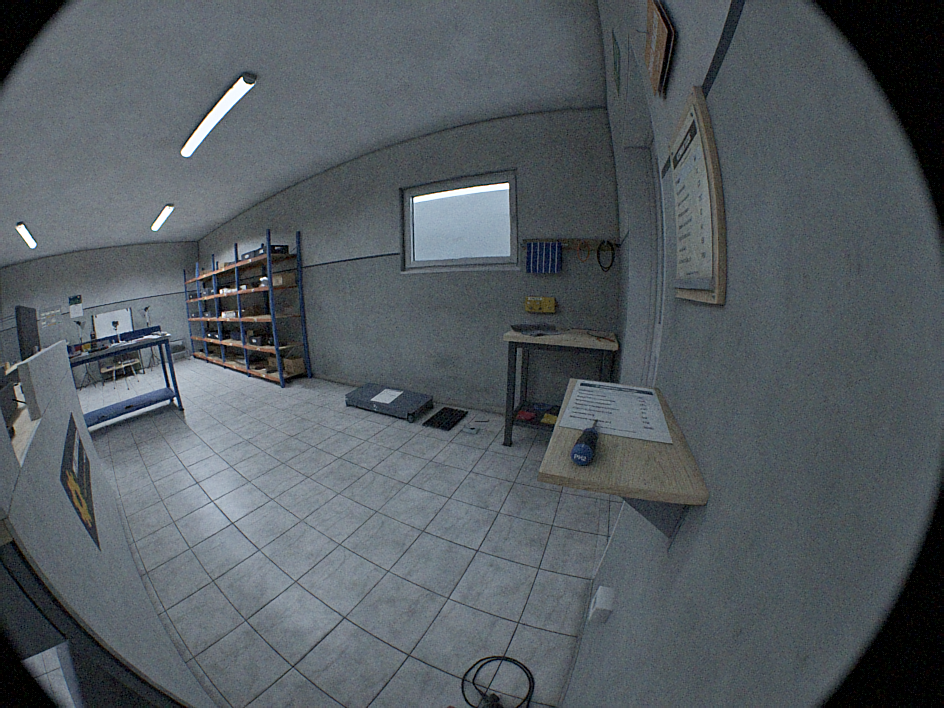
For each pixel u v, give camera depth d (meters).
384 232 2.905
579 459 0.387
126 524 1.012
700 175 0.305
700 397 0.379
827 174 0.065
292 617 0.831
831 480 0.075
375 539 1.318
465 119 2.134
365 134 2.325
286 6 0.670
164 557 0.919
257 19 0.691
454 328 2.779
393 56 1.261
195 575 0.891
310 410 2.886
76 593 0.166
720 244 0.288
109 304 3.737
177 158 1.819
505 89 1.640
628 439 0.445
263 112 1.617
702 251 0.348
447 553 1.235
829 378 0.097
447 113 2.032
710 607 0.166
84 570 0.261
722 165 0.246
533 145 2.037
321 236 3.344
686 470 0.335
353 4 0.771
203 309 5.744
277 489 1.646
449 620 0.884
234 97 1.229
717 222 0.282
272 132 1.961
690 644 0.160
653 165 1.165
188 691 0.292
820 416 0.103
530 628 0.816
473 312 2.653
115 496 1.189
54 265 2.412
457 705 0.537
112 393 3.075
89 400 2.697
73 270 2.849
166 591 0.739
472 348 2.738
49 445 0.375
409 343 3.060
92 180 1.344
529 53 1.198
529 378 2.540
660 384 0.659
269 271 3.193
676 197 0.449
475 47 1.189
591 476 0.364
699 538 0.263
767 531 0.133
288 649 0.685
